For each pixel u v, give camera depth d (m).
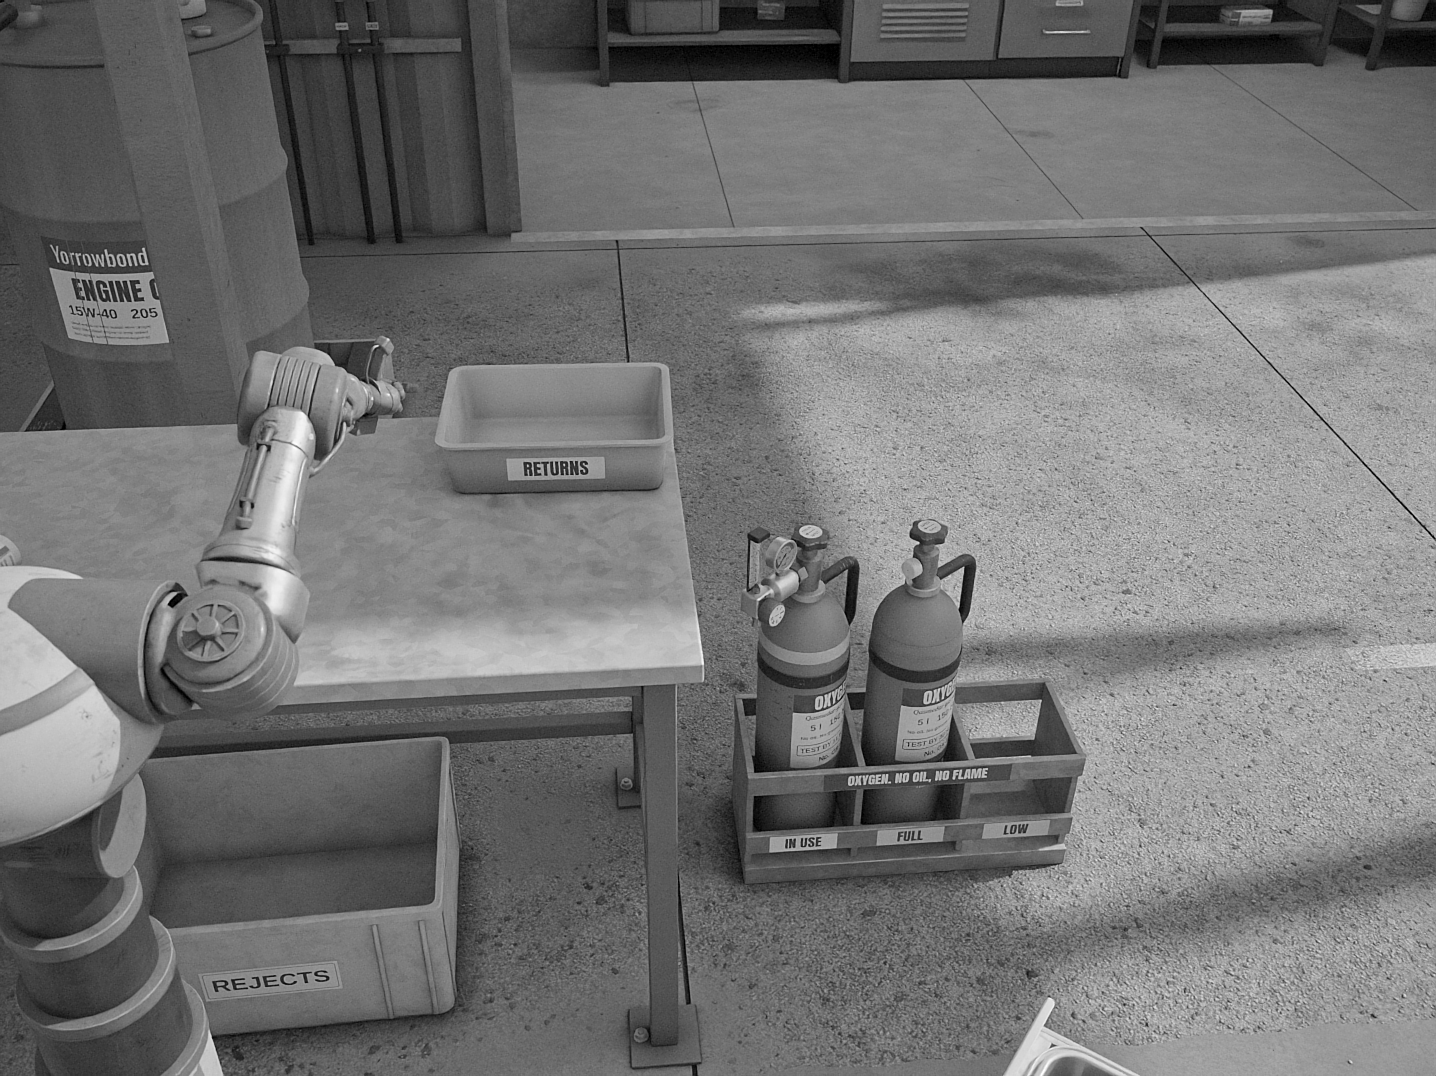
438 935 1.943
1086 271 4.392
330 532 1.782
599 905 2.220
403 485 1.880
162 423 2.900
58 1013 1.199
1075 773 2.189
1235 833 2.369
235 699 1.035
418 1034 2.016
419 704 1.601
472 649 1.586
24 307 4.073
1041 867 2.299
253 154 2.767
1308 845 2.347
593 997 2.073
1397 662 2.763
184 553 1.739
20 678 0.985
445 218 4.549
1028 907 2.228
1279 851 2.335
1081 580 2.984
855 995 2.082
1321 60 6.407
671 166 5.161
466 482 1.846
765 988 2.090
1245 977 2.118
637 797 2.415
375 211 4.528
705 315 4.083
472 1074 1.962
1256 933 2.189
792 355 3.871
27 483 1.872
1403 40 6.840
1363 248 4.580
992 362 3.849
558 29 6.500
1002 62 6.170
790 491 3.272
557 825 2.365
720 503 3.224
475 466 1.829
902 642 2.061
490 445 1.804
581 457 1.830
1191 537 3.129
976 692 2.324
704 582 2.962
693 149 5.327
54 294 2.768
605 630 1.618
